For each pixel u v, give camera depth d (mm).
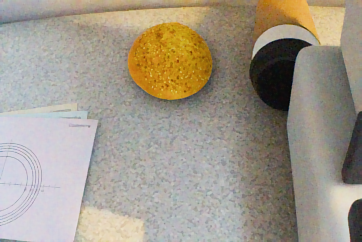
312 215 317
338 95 324
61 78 505
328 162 307
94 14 535
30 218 442
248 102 451
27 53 530
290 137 394
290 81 407
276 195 409
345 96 323
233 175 424
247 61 470
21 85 512
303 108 338
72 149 462
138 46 463
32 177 458
